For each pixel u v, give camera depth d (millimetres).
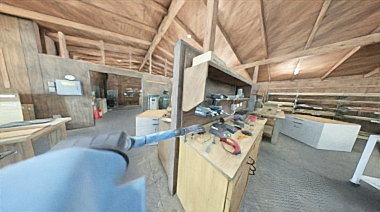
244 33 1730
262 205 729
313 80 2853
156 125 1482
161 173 980
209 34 786
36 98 1606
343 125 1518
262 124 1033
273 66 2630
